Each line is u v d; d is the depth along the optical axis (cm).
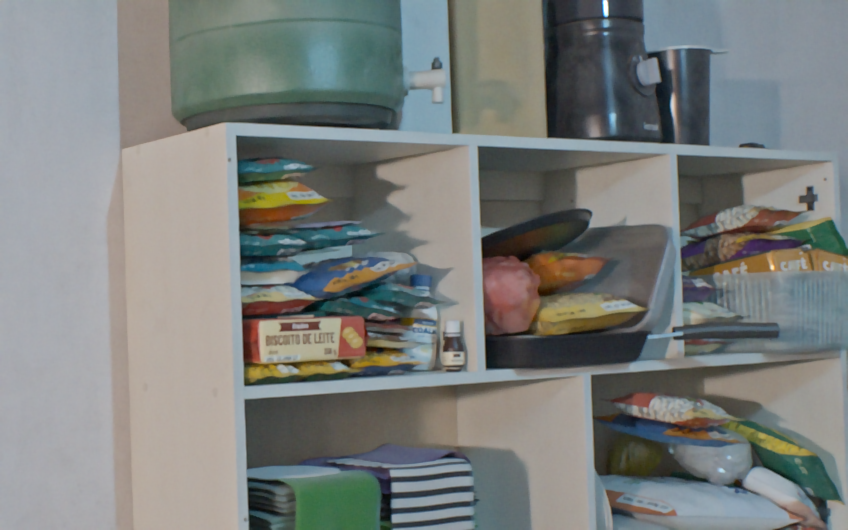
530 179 228.0
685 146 208.5
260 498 176.1
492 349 190.8
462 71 200.5
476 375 185.9
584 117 208.6
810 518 223.6
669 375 244.8
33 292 184.3
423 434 216.2
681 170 235.2
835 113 272.3
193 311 174.7
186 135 175.6
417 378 180.8
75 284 187.4
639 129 207.9
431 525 183.1
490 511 213.3
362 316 180.7
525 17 206.7
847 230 272.9
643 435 213.3
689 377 247.4
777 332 194.4
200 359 173.4
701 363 208.5
